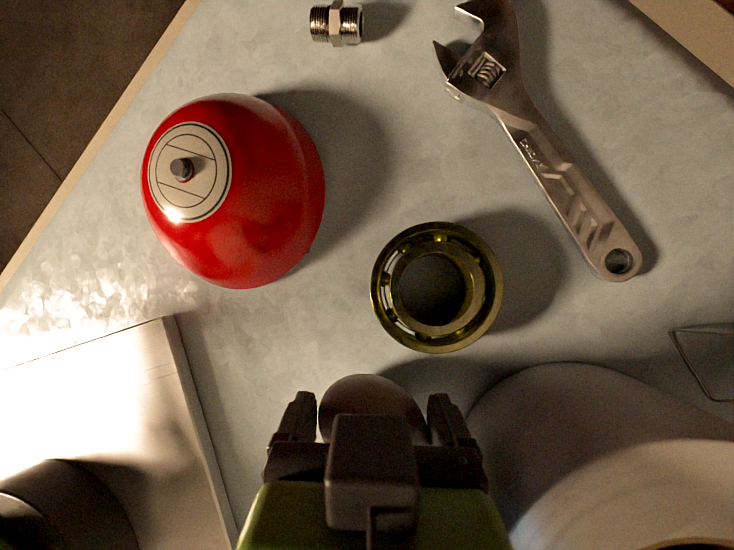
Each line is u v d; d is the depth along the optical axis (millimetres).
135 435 277
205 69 260
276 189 204
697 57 192
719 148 193
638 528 120
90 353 282
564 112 208
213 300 271
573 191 203
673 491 117
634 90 200
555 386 183
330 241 247
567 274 214
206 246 208
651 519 119
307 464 136
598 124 205
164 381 267
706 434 118
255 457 272
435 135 226
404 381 241
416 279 235
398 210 234
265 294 261
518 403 188
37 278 310
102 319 297
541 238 216
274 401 265
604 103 203
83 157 290
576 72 206
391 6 227
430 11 222
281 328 260
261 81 250
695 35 192
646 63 198
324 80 240
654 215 201
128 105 277
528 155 207
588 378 183
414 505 101
